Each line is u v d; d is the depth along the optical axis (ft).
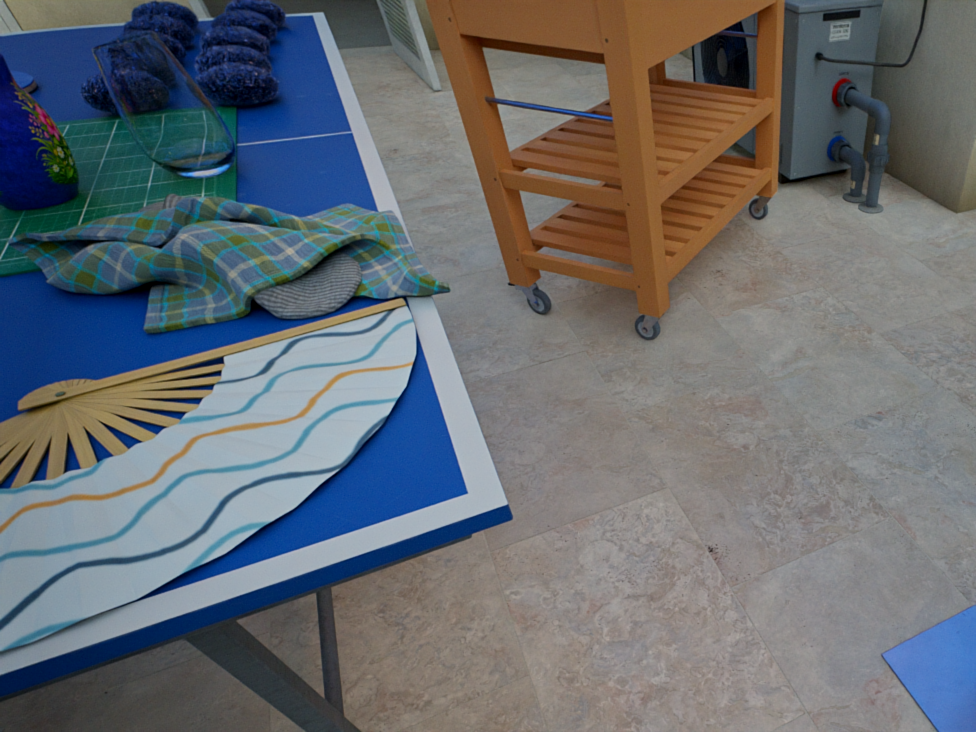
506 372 5.702
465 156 9.260
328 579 1.202
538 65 12.621
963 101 7.487
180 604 1.118
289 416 1.453
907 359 5.933
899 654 3.814
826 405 5.448
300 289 1.782
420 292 1.804
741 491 4.743
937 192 8.345
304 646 3.814
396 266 1.871
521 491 4.709
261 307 1.783
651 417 5.305
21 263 1.901
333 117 2.869
